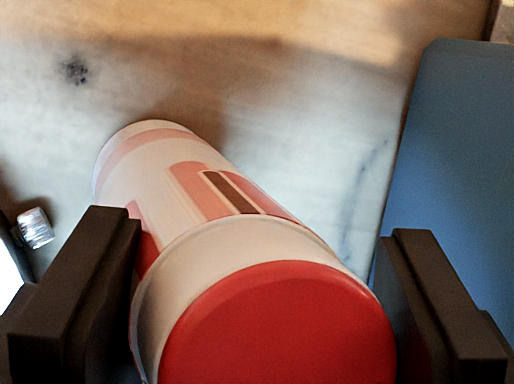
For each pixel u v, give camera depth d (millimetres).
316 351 79
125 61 162
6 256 135
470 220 161
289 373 78
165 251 86
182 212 94
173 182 108
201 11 170
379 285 102
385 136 199
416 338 78
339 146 193
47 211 156
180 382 71
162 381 71
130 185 118
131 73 163
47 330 60
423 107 189
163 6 165
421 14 201
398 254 97
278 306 76
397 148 202
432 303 81
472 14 209
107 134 162
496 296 148
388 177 201
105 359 72
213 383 73
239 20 175
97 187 141
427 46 194
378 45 195
